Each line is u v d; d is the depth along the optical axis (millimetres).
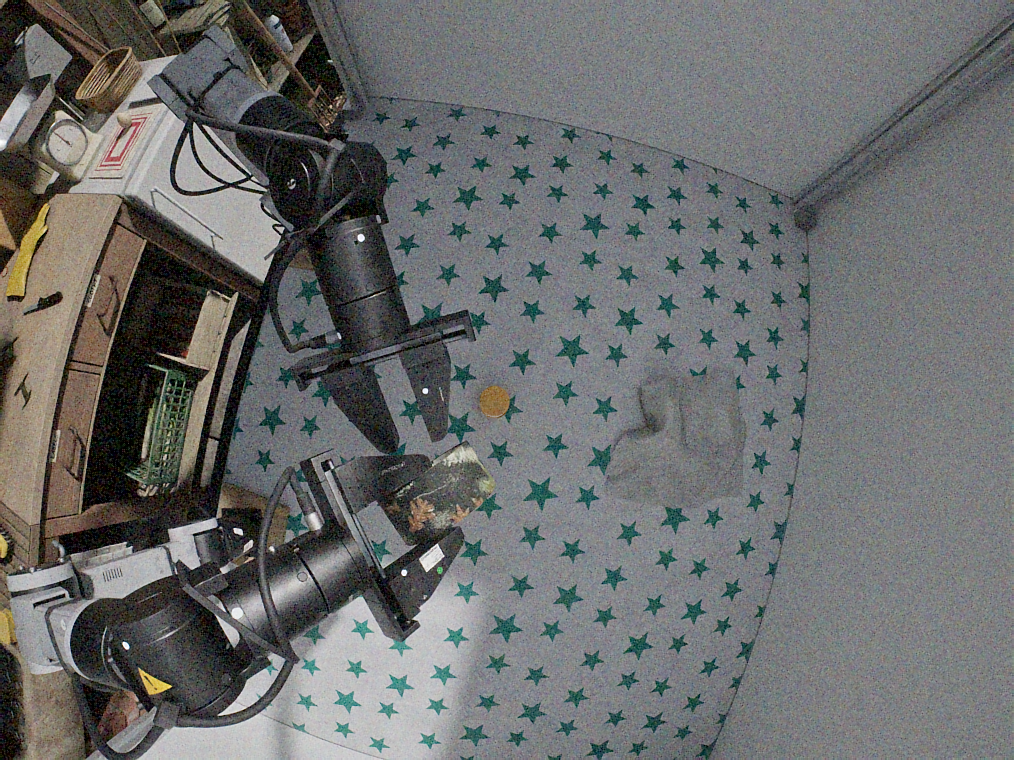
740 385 653
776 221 712
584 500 623
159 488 1249
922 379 384
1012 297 255
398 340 288
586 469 631
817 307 654
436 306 678
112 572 299
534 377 657
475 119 747
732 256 696
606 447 637
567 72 608
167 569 380
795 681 435
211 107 244
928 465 347
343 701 556
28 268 689
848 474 493
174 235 1035
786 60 430
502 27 539
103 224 715
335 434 641
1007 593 197
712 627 578
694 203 715
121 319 1300
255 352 665
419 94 739
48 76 564
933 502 325
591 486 627
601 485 627
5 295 672
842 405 544
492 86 683
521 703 559
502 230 701
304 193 227
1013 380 247
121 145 782
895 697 268
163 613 135
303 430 642
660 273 688
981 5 205
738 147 651
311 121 242
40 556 612
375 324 268
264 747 467
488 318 674
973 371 303
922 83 339
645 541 610
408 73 681
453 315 304
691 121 633
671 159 733
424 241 698
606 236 700
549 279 686
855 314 544
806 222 680
